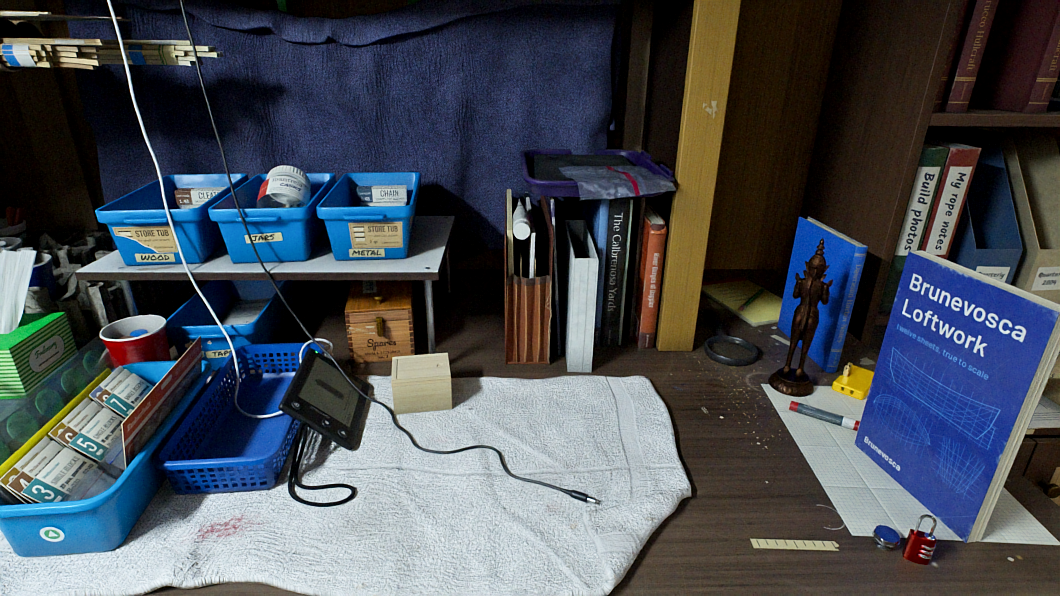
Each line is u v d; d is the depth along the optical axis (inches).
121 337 31.27
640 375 35.28
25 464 22.31
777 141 48.73
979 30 34.96
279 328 39.66
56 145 45.84
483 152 43.51
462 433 29.42
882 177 39.43
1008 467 22.09
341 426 28.39
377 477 26.36
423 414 30.94
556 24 40.02
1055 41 35.53
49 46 29.01
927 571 22.17
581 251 40.87
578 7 39.56
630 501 24.45
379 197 39.44
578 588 20.80
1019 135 45.65
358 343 35.62
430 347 34.48
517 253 44.67
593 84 40.67
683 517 24.58
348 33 39.30
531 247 33.88
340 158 42.74
